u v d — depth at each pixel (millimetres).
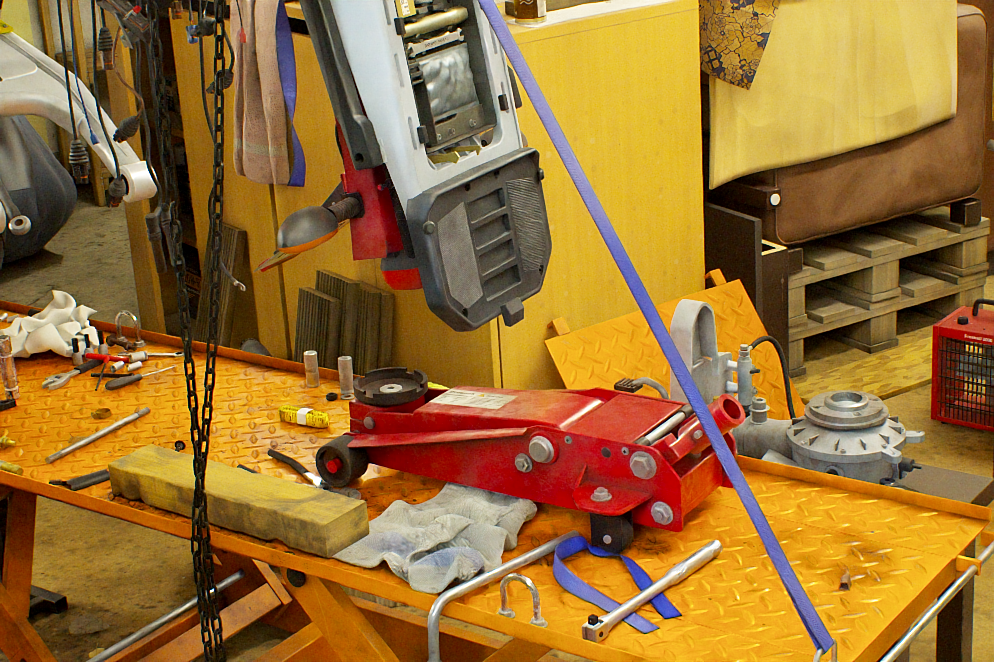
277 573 3499
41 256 6071
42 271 5905
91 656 3460
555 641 2296
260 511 2614
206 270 4608
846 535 2539
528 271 2500
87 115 2896
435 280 2316
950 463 4054
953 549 2479
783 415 3952
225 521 2669
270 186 4354
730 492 2696
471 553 2442
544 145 3686
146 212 4675
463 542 2533
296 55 4085
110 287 5694
